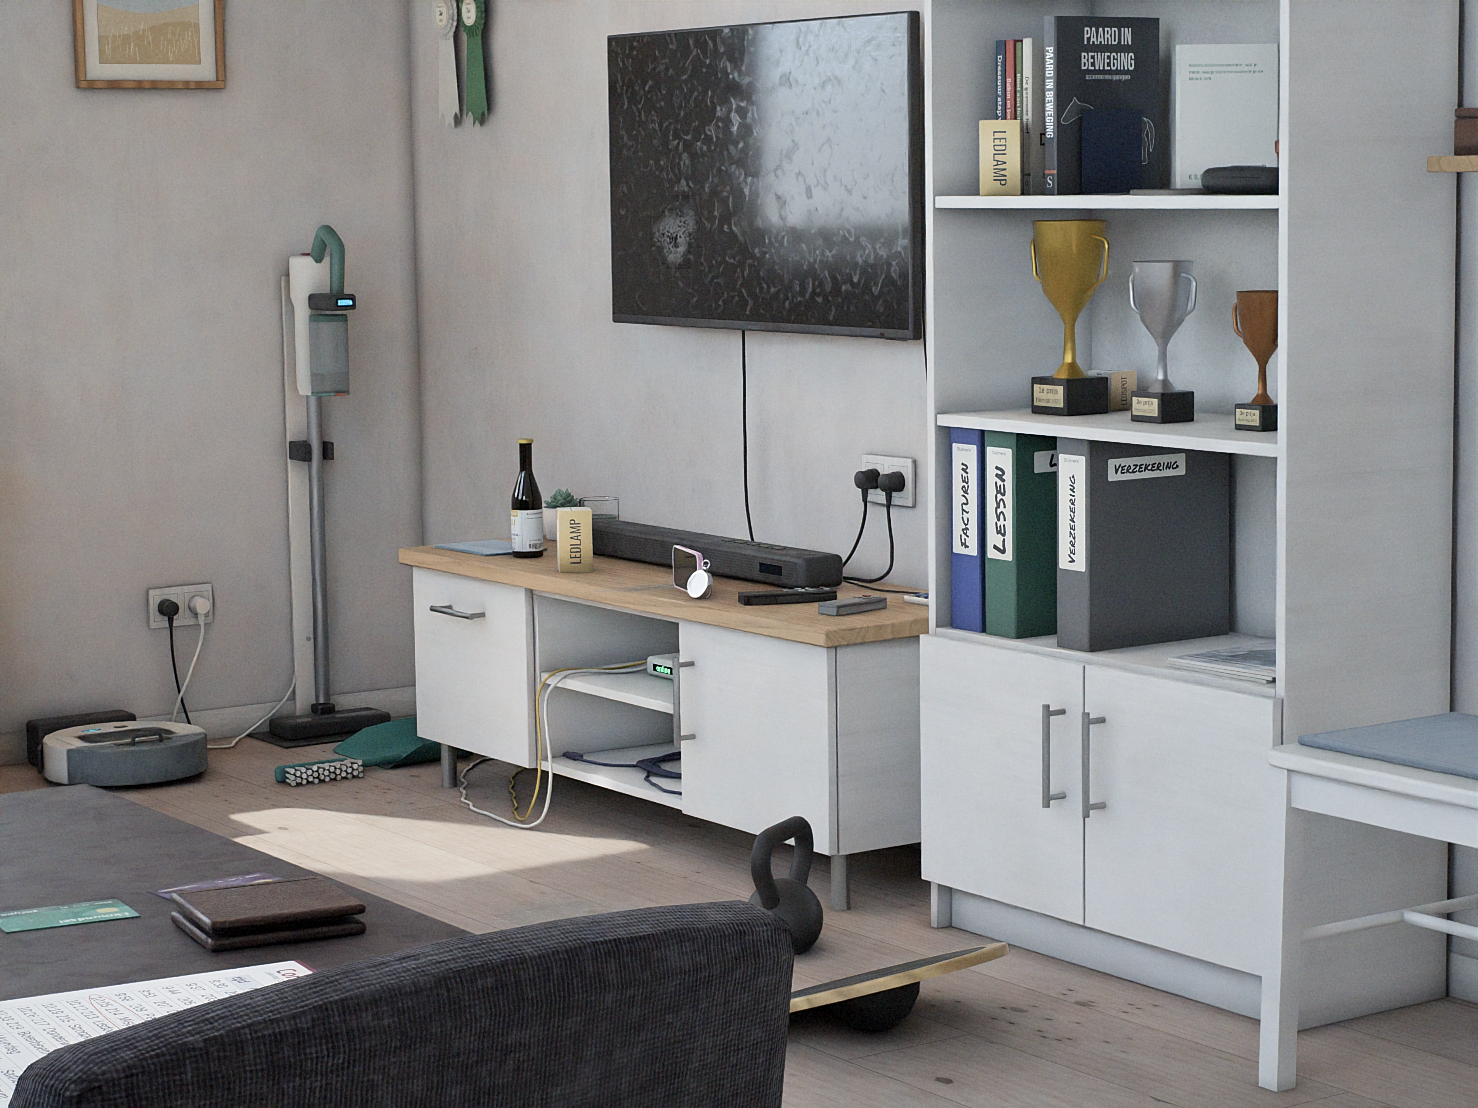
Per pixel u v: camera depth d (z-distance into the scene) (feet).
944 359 16.164
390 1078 4.365
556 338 21.391
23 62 21.125
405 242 22.890
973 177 16.163
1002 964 15.728
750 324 18.924
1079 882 15.388
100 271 21.573
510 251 21.809
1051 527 15.917
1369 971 14.668
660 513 20.482
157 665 22.083
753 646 17.171
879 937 16.317
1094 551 15.348
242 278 22.181
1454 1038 14.285
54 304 21.406
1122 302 16.485
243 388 22.263
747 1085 4.889
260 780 20.811
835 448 18.817
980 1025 14.617
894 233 17.670
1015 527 15.786
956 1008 14.918
